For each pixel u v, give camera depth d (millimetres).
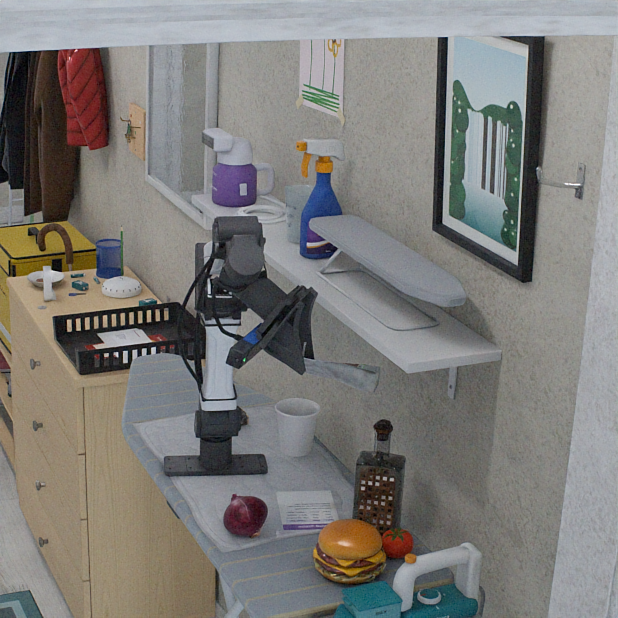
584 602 1539
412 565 2070
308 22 562
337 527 2248
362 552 2212
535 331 2028
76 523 3371
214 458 2581
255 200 2855
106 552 3386
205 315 2424
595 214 1854
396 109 2364
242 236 2121
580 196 1878
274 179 2885
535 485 2070
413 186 2337
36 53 4346
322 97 2641
